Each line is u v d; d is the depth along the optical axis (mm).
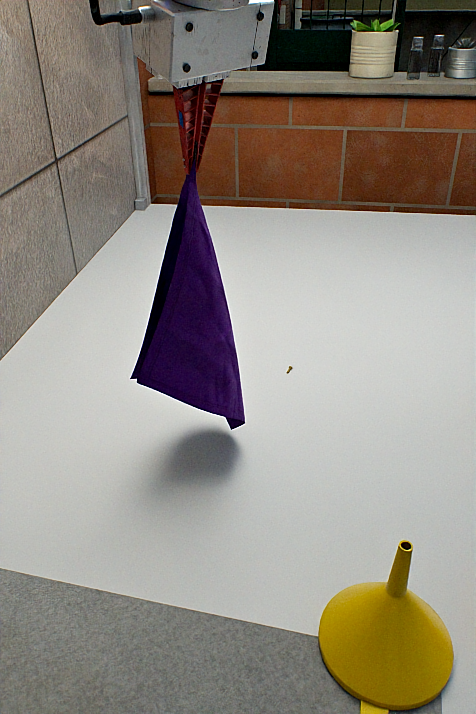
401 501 672
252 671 507
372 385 864
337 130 1633
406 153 1635
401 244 1319
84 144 1200
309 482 700
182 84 478
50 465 732
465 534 630
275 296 1112
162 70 447
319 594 572
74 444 764
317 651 521
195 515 660
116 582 587
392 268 1211
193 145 536
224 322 636
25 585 583
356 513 658
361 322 1023
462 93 1500
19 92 937
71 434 781
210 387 648
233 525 647
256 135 1679
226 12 434
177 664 513
